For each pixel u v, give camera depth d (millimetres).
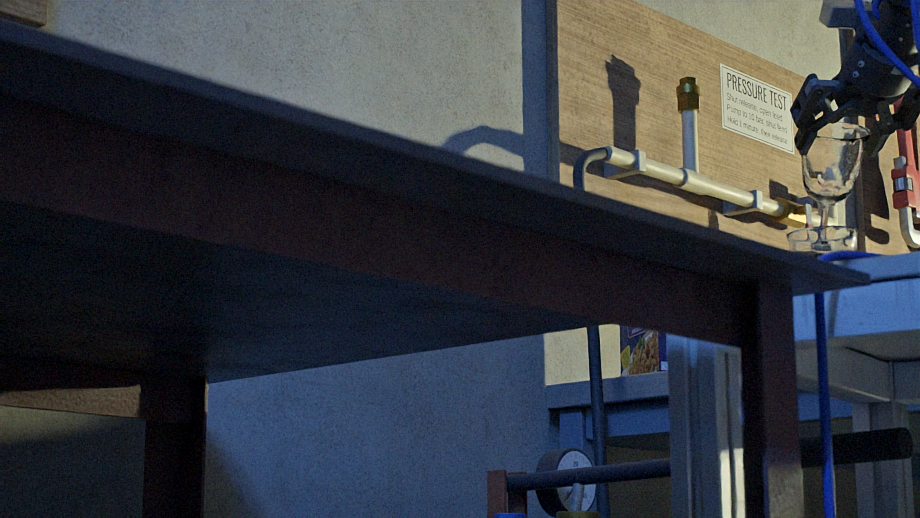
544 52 2029
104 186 648
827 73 2581
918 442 2330
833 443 1323
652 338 1872
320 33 1736
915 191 2582
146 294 1032
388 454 1717
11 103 621
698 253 906
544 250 854
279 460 1603
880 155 2637
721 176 2256
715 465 1098
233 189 699
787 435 975
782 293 996
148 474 1406
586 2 2076
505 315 1109
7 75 595
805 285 1000
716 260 925
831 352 1304
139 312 1098
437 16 1885
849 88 1641
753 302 1002
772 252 917
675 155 2177
